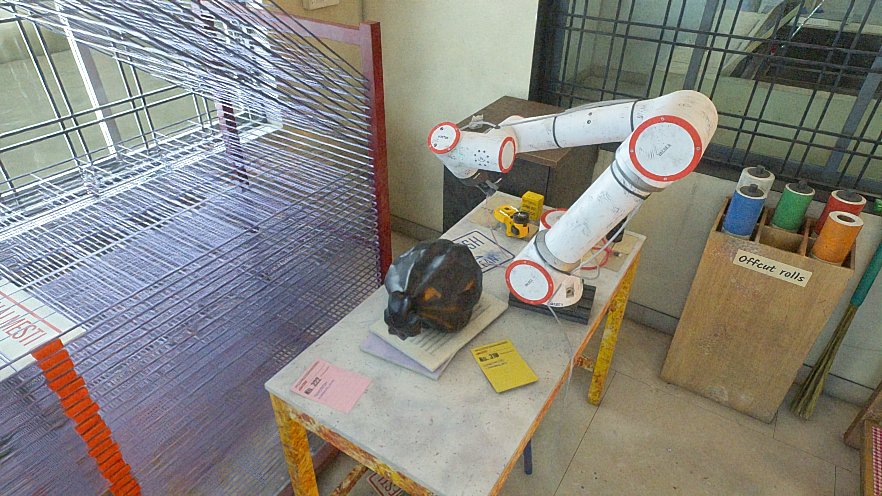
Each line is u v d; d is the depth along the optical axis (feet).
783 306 6.088
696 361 7.045
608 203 3.377
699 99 3.146
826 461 6.494
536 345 4.353
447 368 4.134
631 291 8.273
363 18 8.564
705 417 6.980
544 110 7.266
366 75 4.785
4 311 3.547
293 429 4.211
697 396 7.259
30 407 3.456
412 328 3.875
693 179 6.964
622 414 6.992
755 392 6.796
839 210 5.845
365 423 3.709
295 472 4.529
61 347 3.186
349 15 8.294
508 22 7.305
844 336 6.500
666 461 6.444
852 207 5.770
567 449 6.550
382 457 3.508
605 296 4.878
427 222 9.956
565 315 4.581
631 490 6.131
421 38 8.160
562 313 4.597
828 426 6.908
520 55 7.434
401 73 8.669
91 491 3.781
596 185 3.439
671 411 7.047
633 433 6.757
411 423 3.715
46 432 3.299
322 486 6.106
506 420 3.749
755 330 6.403
